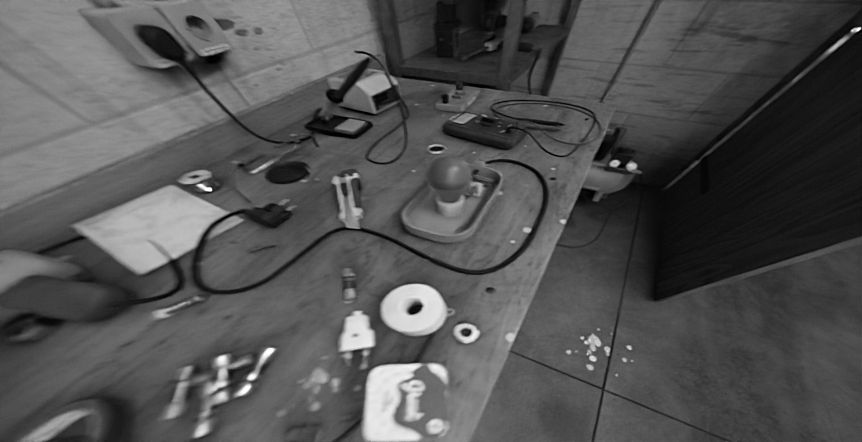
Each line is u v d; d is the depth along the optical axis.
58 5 0.339
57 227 0.389
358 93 0.597
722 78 1.086
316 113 0.647
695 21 0.978
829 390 0.909
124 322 0.306
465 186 0.328
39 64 0.347
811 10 0.856
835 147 0.707
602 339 1.046
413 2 0.839
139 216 0.416
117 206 0.434
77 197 0.392
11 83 0.337
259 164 0.516
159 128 0.473
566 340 1.048
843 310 1.092
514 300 0.309
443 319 0.281
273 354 0.272
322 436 0.230
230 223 0.407
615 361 0.991
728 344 1.019
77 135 0.399
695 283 0.946
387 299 0.276
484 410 0.902
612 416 0.880
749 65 1.021
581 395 0.922
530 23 0.989
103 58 0.387
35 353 0.285
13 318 0.297
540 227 0.383
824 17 0.858
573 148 0.518
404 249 0.364
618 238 1.383
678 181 1.508
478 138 0.523
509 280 0.326
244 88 0.555
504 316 0.296
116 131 0.431
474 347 0.275
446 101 0.632
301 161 0.518
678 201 1.385
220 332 0.294
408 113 0.633
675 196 1.447
